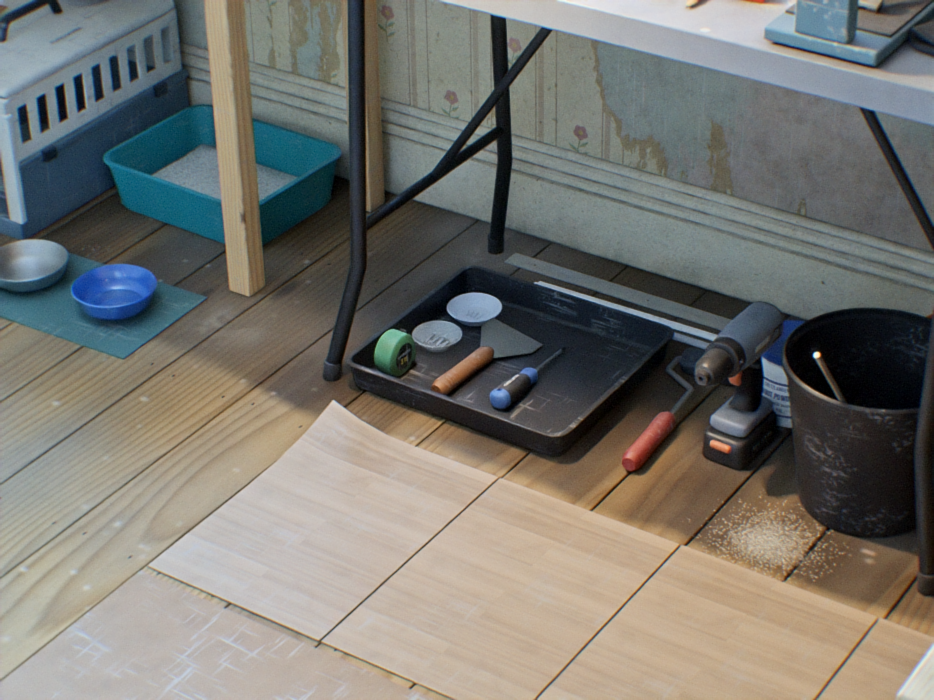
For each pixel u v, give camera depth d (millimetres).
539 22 2800
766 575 2992
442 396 3294
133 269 3644
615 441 3274
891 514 3030
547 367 3445
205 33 4058
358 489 3174
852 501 3022
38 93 3756
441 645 2872
